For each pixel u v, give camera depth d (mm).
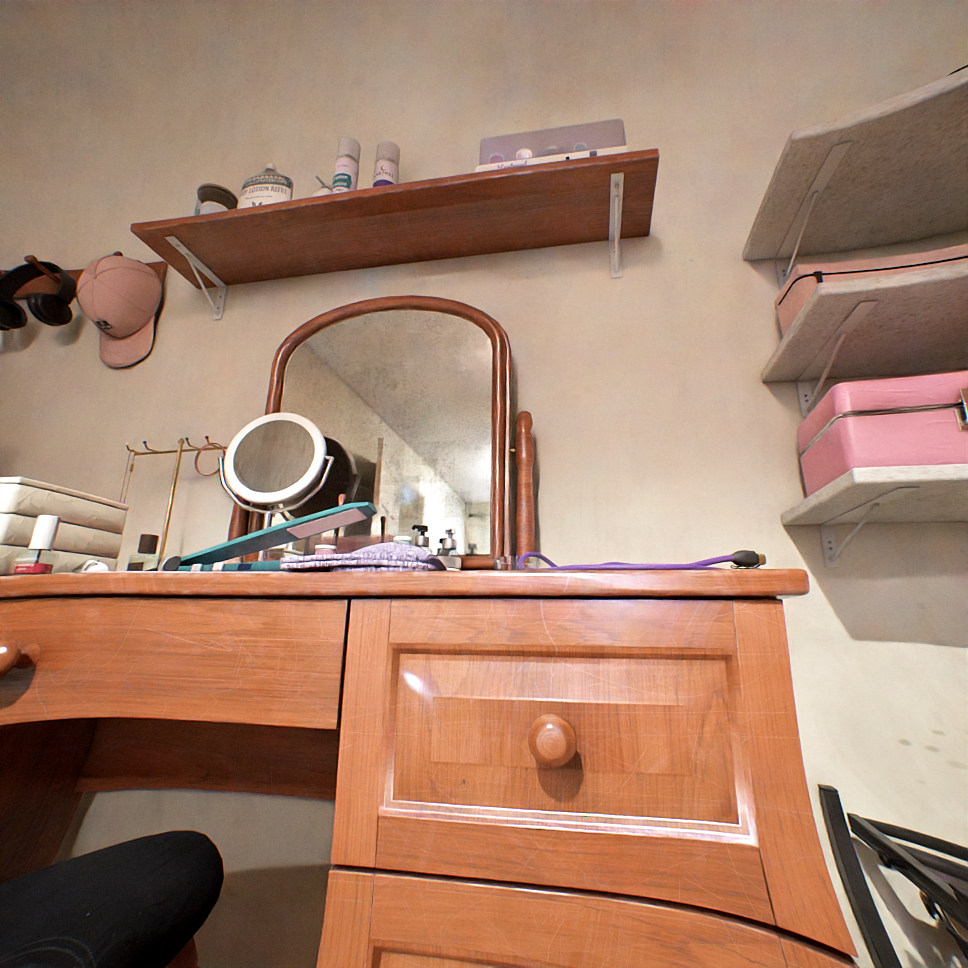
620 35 1233
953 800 748
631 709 431
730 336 982
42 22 1567
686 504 914
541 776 431
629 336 1020
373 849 436
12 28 1571
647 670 442
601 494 945
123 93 1488
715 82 1147
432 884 421
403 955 419
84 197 1415
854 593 828
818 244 967
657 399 975
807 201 868
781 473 899
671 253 1052
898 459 667
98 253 1354
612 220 1026
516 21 1308
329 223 1045
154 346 1235
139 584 532
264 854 883
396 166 1146
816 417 781
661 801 413
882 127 763
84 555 709
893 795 755
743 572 433
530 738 409
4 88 1531
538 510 958
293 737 888
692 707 424
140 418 1184
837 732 782
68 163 1452
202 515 1084
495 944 403
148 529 1099
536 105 1224
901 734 770
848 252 985
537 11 1303
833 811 724
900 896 734
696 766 412
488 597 504
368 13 1413
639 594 445
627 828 408
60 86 1518
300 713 478
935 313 735
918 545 830
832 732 783
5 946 406
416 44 1353
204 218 1040
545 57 1260
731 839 394
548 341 1049
